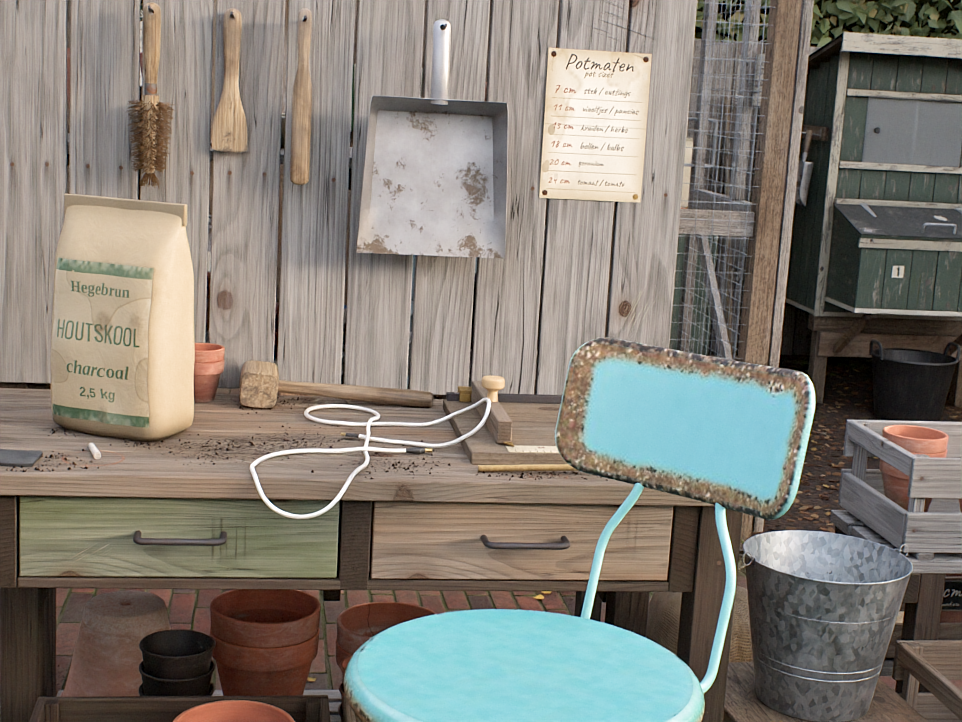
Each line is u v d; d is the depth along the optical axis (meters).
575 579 1.998
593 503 1.960
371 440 2.110
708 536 2.007
